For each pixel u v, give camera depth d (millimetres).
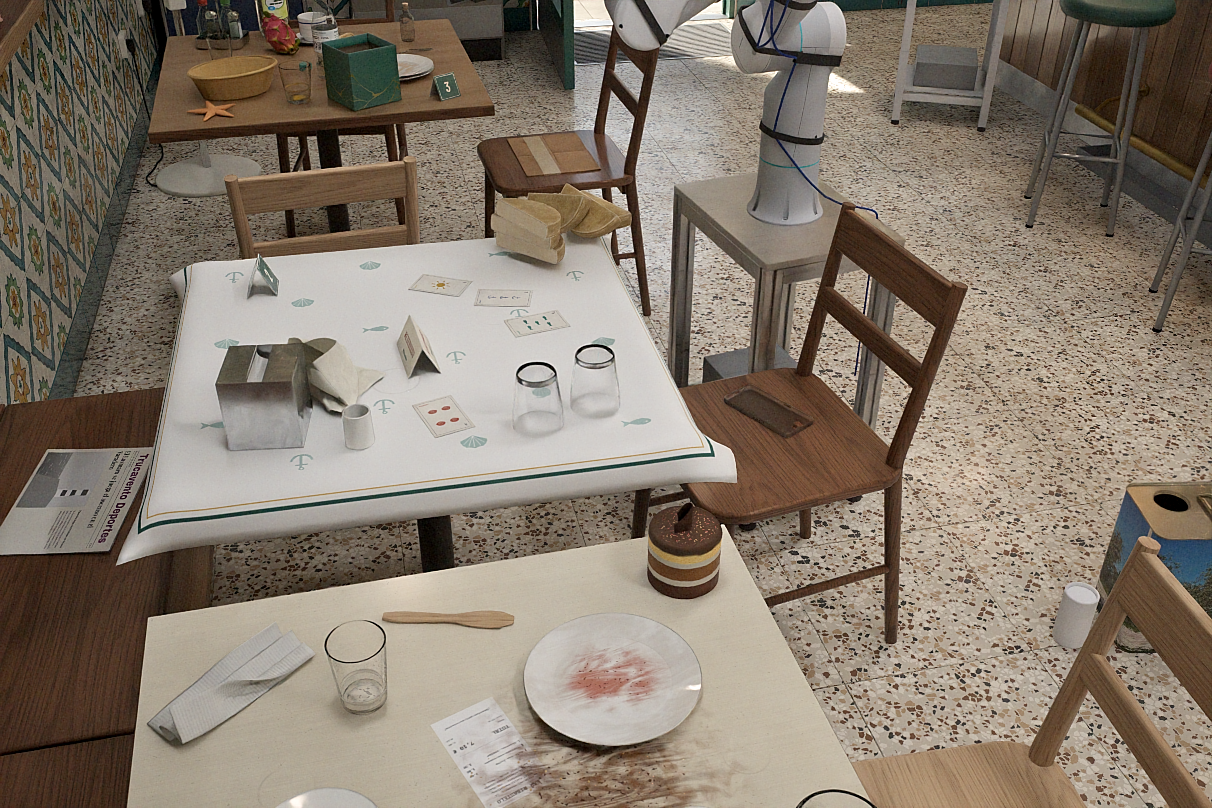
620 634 1294
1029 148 4628
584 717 1195
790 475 2044
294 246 2402
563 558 1416
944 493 2741
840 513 2676
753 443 2126
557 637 1283
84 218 3454
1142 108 4332
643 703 1212
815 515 2669
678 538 1331
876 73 5431
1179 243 3898
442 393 1725
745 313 3475
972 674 2259
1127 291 3605
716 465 1612
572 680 1238
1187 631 1270
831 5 2230
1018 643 2330
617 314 1924
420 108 2783
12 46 2409
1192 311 3498
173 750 1168
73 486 2002
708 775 1145
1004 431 2959
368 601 1351
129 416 2191
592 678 1240
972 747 1541
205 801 1117
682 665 1252
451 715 1207
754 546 2577
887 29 6055
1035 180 4161
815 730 1193
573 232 2133
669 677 1242
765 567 2518
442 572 1393
